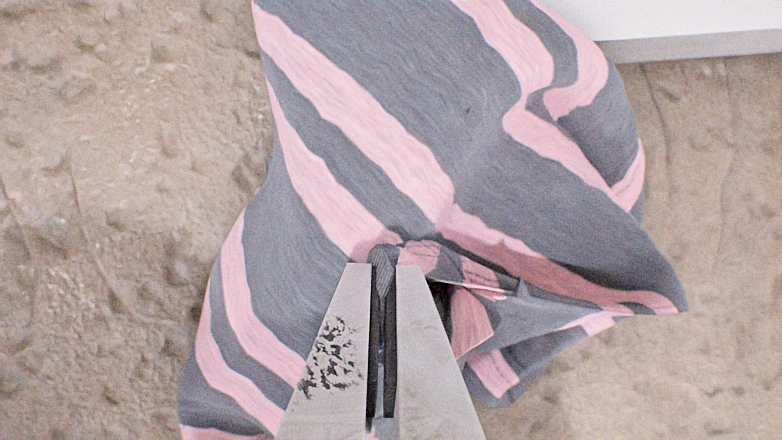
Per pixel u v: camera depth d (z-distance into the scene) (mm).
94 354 204
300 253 146
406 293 115
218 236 207
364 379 94
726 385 226
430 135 142
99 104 202
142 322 205
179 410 187
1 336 201
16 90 199
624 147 196
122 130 203
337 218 142
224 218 207
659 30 177
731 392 226
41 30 199
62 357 203
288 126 153
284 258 151
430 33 142
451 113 143
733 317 225
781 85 224
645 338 222
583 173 203
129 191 203
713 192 223
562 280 212
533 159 200
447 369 97
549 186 201
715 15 177
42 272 202
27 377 202
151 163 204
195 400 182
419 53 141
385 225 142
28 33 199
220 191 206
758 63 223
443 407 89
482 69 145
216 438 189
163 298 206
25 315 202
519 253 208
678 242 222
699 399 225
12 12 198
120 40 202
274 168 178
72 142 201
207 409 188
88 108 201
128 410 206
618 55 198
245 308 158
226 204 207
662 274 199
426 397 91
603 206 205
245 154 207
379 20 141
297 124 149
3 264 200
